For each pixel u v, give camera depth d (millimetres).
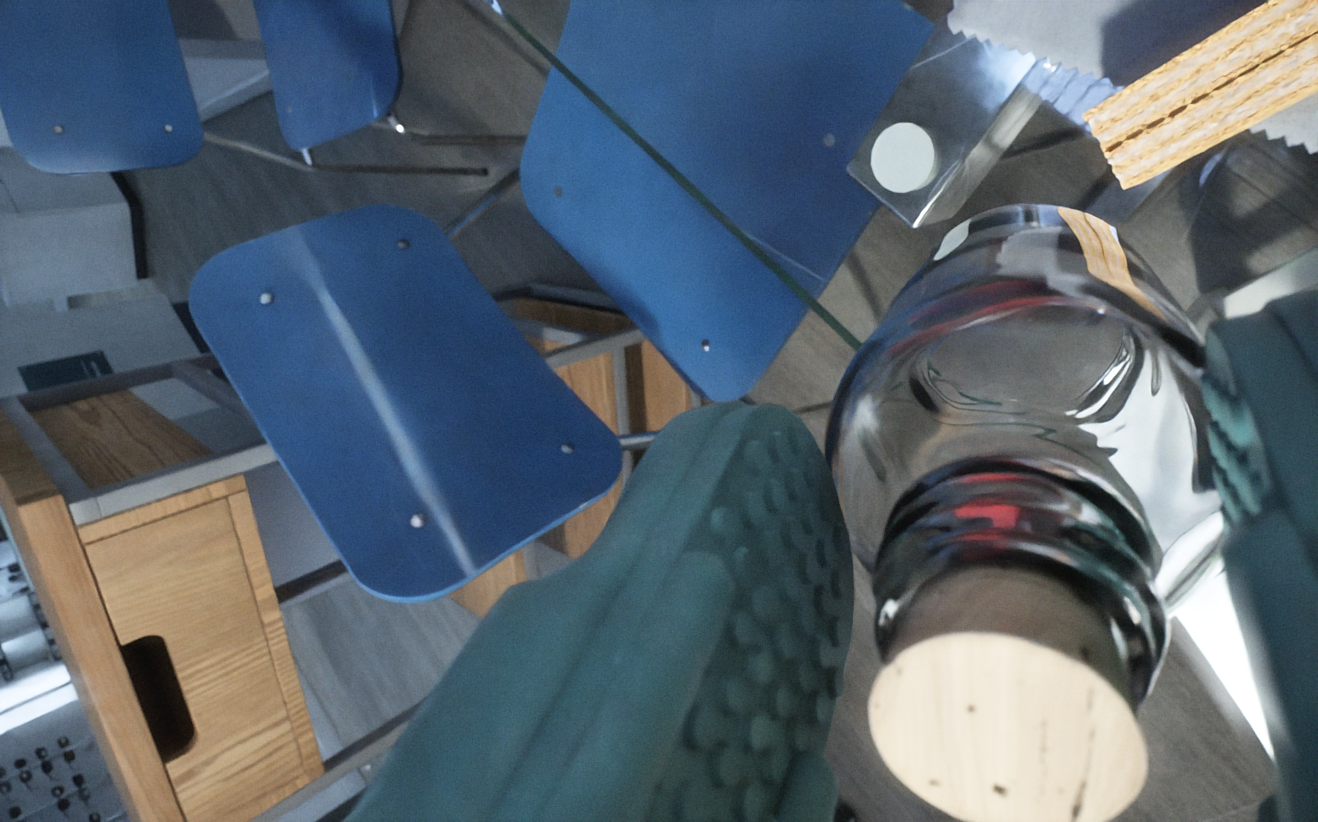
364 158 2005
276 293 686
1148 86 195
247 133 2497
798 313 662
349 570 559
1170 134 194
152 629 744
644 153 745
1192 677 946
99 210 3491
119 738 742
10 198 3296
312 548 2077
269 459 804
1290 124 196
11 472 718
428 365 690
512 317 1322
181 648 769
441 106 1700
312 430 627
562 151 814
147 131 1140
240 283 680
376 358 680
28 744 3325
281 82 1233
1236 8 196
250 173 2575
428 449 636
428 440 641
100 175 3611
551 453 656
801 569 65
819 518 71
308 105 1188
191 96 1175
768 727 56
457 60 1613
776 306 678
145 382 1103
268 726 858
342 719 3795
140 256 3823
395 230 764
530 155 844
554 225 857
